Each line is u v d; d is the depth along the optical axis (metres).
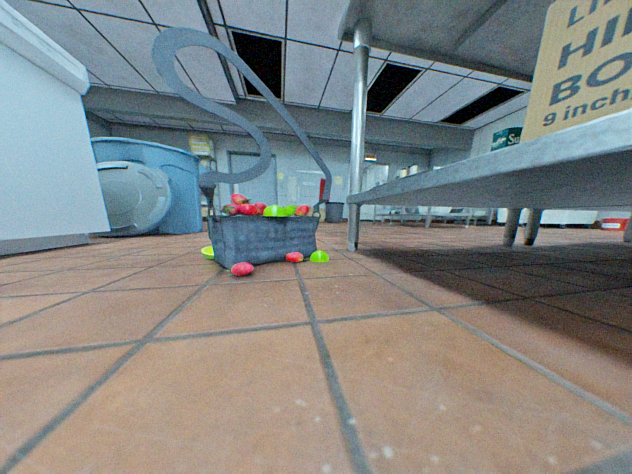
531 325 0.216
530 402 0.125
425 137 4.130
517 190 0.318
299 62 2.504
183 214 1.301
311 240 0.562
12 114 0.533
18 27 0.531
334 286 0.333
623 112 0.131
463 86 2.926
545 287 0.338
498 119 3.871
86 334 0.192
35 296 0.280
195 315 0.231
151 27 1.947
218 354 0.166
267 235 0.464
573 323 0.221
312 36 2.144
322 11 1.883
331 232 1.561
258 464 0.092
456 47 0.628
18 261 0.489
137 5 1.745
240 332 0.198
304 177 4.985
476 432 0.107
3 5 0.499
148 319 0.221
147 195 1.043
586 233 1.741
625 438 0.105
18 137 0.544
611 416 0.117
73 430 0.106
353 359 0.162
